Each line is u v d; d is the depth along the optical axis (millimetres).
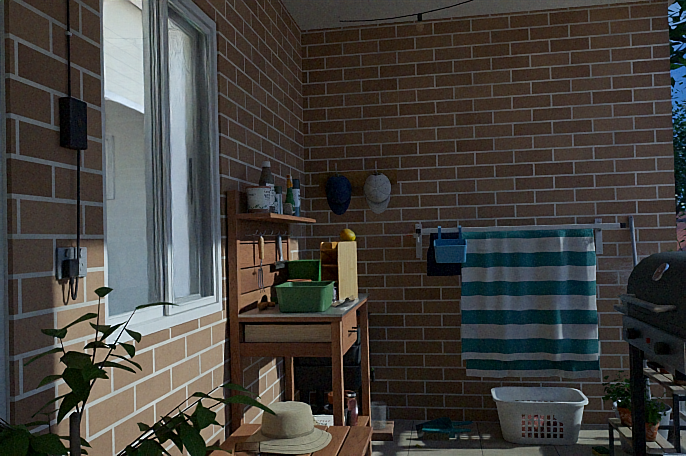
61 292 1442
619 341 3707
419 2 3646
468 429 3468
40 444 895
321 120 4040
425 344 3902
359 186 3990
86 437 1524
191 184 2278
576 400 3566
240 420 2511
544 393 3666
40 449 887
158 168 2062
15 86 1306
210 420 938
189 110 2280
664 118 3685
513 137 3831
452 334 3874
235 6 2756
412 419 3908
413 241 3925
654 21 3703
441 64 3914
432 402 3888
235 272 2525
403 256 3934
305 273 3174
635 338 2224
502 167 3840
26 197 1330
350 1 3603
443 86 3909
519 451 3297
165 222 2059
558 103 3789
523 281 3361
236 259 2525
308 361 3441
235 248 2527
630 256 3704
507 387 3707
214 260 2471
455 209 3884
